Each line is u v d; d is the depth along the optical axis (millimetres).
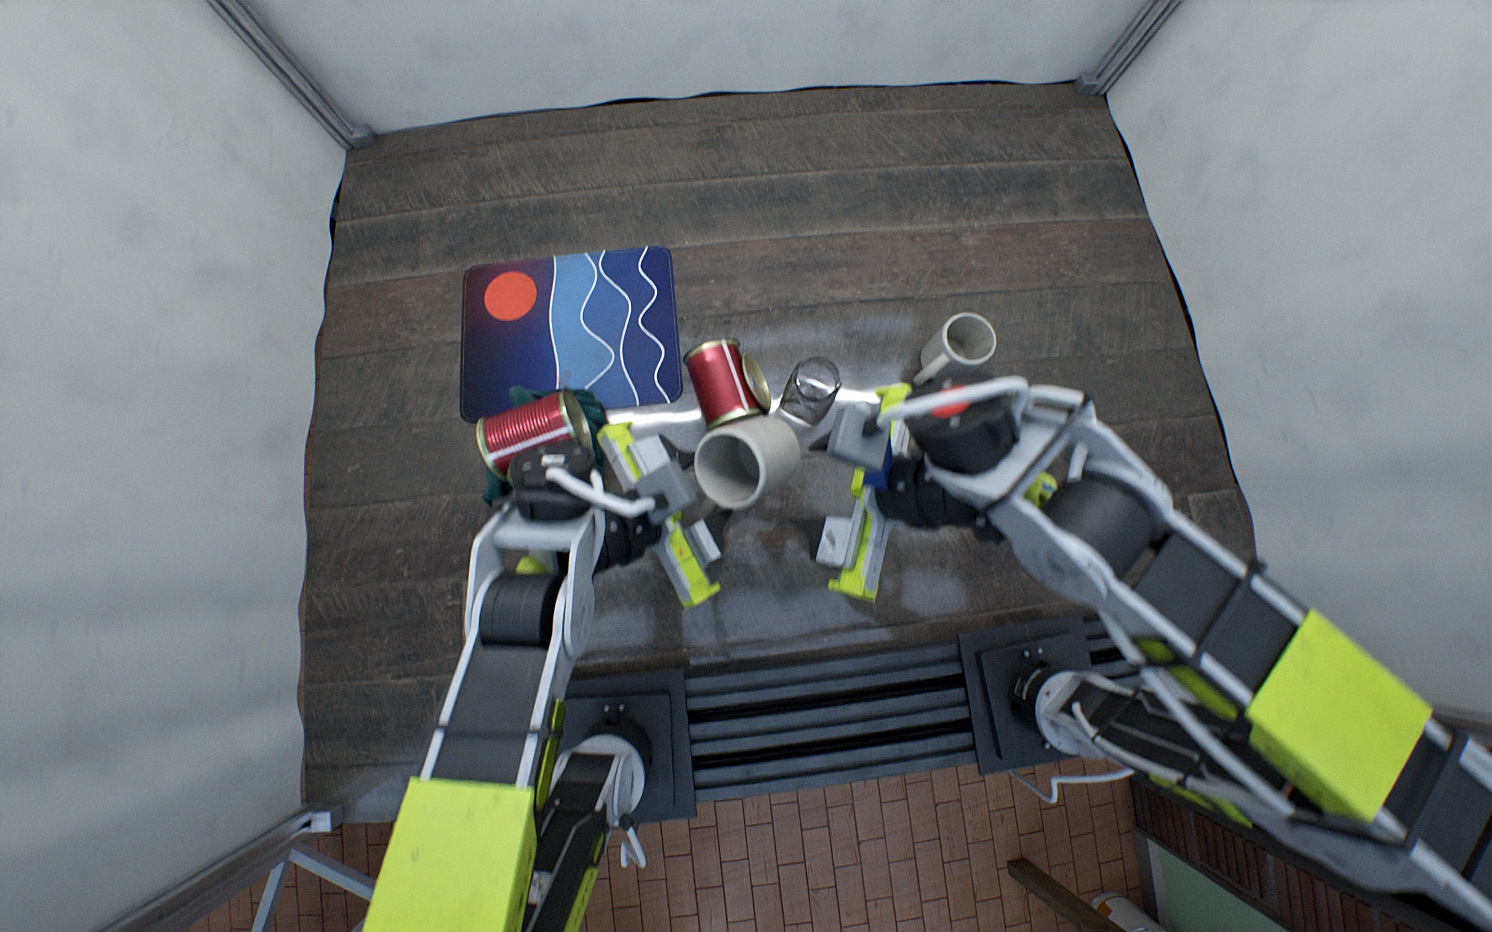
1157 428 747
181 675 484
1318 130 553
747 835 1317
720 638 671
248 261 621
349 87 744
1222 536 713
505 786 241
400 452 715
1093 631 642
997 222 818
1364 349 543
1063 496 267
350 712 637
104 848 375
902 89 875
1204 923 1077
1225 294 725
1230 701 218
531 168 823
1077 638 634
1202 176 722
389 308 763
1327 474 602
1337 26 509
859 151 842
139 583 453
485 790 237
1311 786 206
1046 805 1344
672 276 781
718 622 675
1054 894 1155
